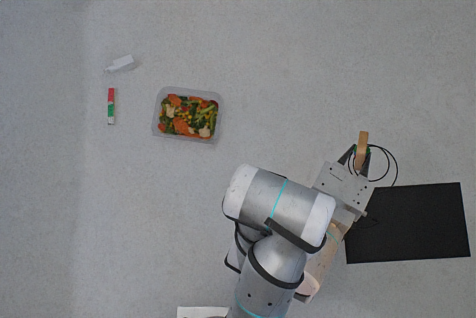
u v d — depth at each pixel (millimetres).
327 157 1797
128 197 1791
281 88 1847
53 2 1933
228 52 1878
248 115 1832
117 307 1724
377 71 1849
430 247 1730
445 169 1778
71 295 1735
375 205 1760
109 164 1814
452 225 1741
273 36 1884
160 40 1894
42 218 1785
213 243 1754
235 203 1107
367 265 1726
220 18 1903
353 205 1459
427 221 1746
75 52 1894
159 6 1918
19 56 1897
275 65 1864
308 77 1852
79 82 1872
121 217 1779
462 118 1809
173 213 1776
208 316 1702
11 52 1901
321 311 1703
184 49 1885
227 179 1793
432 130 1804
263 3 1909
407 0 1895
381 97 1831
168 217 1774
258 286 1140
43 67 1887
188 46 1886
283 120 1826
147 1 1923
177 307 1710
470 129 1801
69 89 1869
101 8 1923
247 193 1100
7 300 1738
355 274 1722
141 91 1860
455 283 1708
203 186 1790
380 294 1708
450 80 1835
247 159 1804
